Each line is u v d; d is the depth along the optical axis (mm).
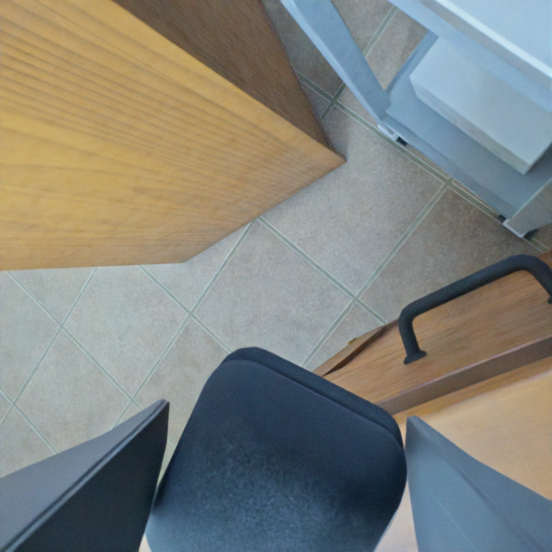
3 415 1502
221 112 616
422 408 241
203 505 104
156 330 1277
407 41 1000
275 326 1148
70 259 854
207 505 103
